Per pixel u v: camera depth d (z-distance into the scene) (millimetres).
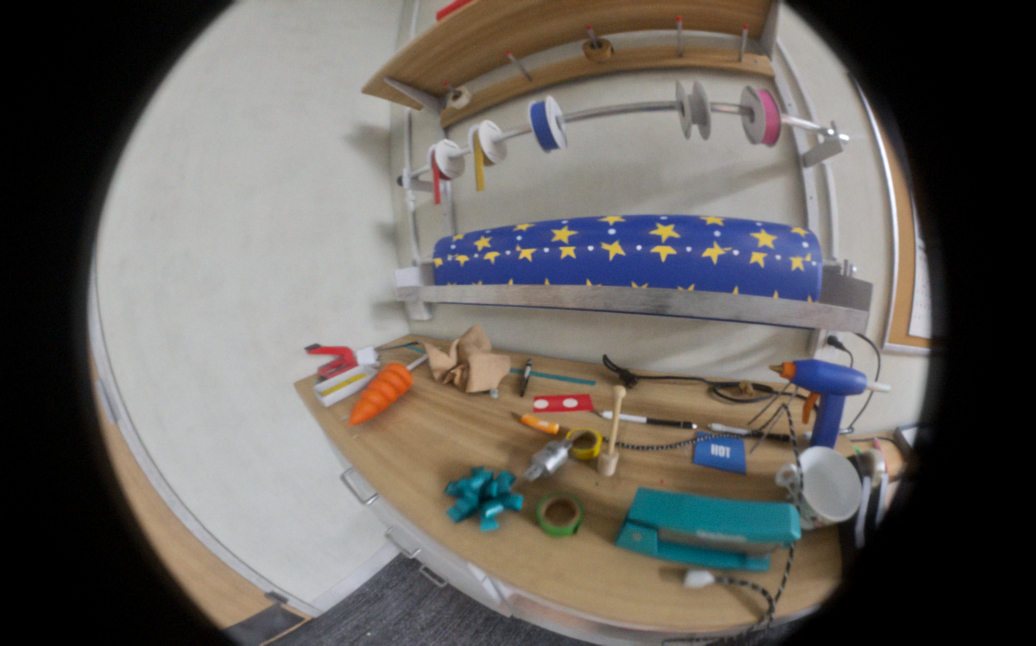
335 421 324
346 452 259
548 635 355
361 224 601
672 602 70
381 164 612
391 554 663
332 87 381
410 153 576
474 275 395
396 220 683
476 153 332
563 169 402
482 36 254
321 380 457
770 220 232
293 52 213
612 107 230
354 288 611
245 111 204
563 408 343
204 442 218
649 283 262
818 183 141
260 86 199
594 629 236
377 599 447
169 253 151
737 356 323
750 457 169
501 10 187
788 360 259
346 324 598
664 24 155
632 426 282
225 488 232
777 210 218
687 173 292
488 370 414
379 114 549
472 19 204
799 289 153
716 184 271
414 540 355
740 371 323
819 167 126
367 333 659
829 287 149
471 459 261
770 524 62
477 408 363
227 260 295
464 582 332
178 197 137
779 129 108
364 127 523
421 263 515
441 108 468
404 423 329
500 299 338
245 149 255
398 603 454
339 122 450
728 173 251
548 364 489
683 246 231
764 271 179
